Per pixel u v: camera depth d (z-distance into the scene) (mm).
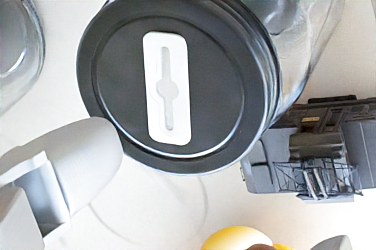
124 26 346
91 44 354
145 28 343
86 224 544
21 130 535
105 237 542
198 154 354
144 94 353
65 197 280
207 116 346
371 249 478
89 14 490
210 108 345
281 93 349
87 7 488
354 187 431
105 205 533
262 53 337
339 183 419
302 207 485
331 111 438
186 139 352
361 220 474
